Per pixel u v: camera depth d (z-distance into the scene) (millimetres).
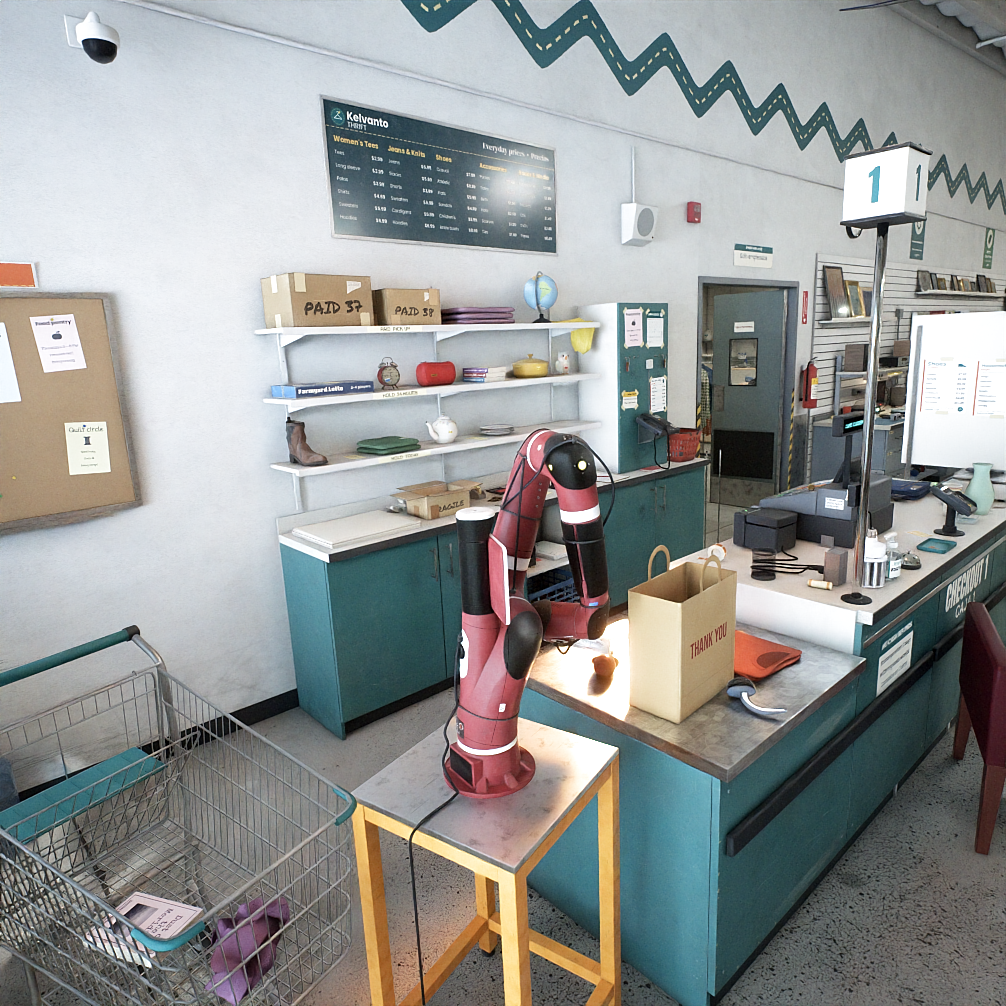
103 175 2642
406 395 3325
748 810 1746
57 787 1638
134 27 2644
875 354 2016
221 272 2975
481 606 1460
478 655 1478
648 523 4503
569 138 4218
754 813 1745
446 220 3698
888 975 1910
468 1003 1882
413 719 3334
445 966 1837
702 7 4896
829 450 6817
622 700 1923
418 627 3356
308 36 3086
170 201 2807
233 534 3165
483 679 1480
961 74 8322
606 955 1759
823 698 1922
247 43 2921
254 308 3090
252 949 1326
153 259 2794
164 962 2050
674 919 1814
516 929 1320
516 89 3898
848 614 2125
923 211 1928
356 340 3446
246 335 3082
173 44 2739
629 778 1843
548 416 4421
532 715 2102
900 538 2817
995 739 2236
